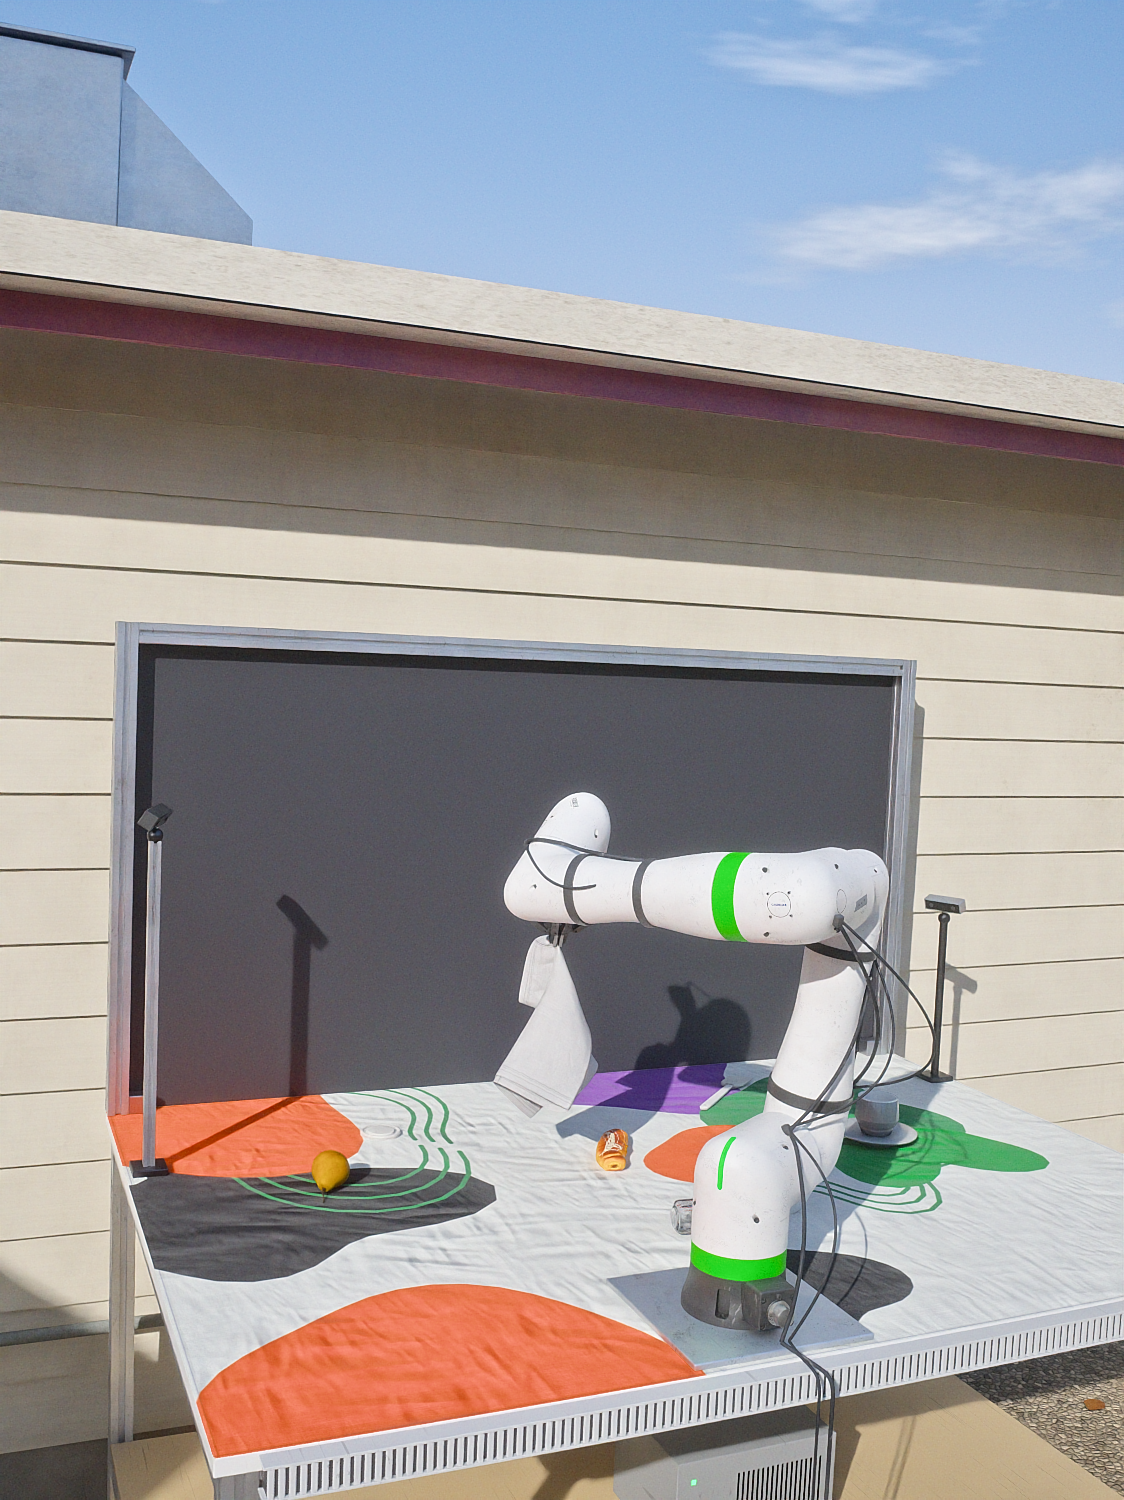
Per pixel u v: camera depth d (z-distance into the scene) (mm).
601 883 2071
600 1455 2809
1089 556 3793
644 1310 1980
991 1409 3042
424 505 3054
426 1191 2424
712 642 3358
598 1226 2302
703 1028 3280
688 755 3216
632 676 3148
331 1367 1799
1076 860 3856
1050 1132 2877
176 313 2481
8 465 2721
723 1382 1809
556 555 3188
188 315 2489
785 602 3426
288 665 2852
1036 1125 2921
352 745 2915
